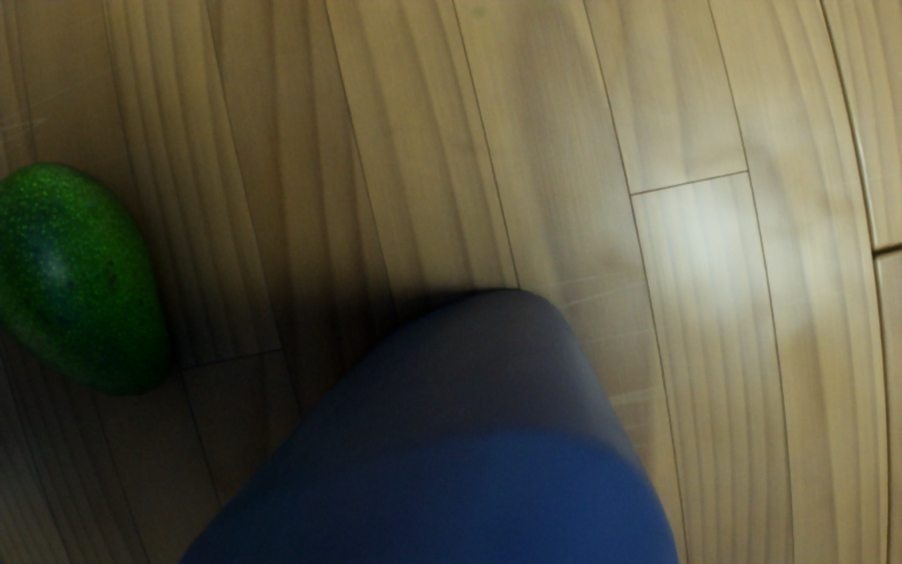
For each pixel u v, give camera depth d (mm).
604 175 215
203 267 233
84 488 251
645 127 211
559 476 77
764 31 202
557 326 167
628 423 224
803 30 200
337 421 117
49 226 180
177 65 224
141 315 204
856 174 205
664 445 224
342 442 100
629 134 212
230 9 220
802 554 223
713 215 212
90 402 245
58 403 247
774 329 215
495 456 79
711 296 216
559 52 211
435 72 216
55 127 232
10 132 235
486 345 136
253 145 225
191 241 232
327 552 70
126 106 228
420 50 215
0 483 256
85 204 190
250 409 238
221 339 235
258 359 235
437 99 217
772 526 223
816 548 222
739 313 215
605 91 211
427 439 86
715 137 209
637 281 218
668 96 209
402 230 224
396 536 69
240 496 102
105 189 204
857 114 202
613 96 211
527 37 211
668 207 214
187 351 237
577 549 70
